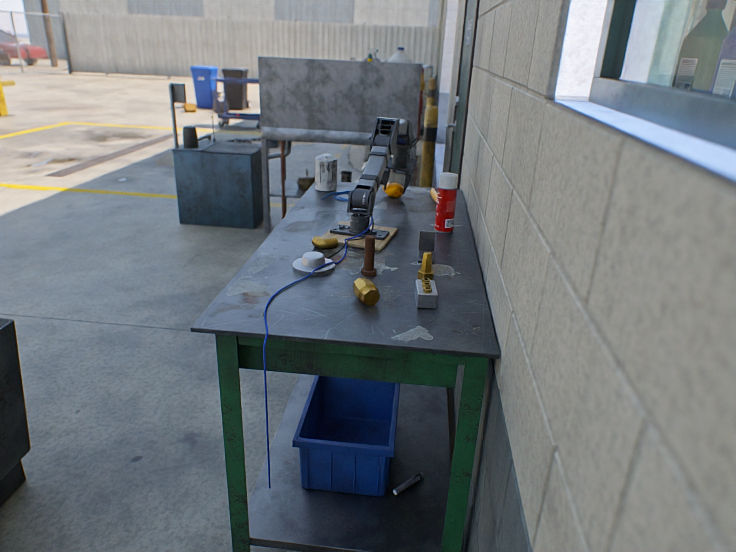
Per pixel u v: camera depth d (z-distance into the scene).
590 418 0.586
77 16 19.512
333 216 2.015
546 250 0.841
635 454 0.474
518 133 1.165
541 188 0.907
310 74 3.980
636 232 0.503
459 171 2.673
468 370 1.219
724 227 0.361
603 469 0.538
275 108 4.101
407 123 2.091
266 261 1.580
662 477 0.417
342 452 1.599
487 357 1.155
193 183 4.463
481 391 1.237
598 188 0.619
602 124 0.627
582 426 0.609
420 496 1.669
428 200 2.279
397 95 3.974
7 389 1.737
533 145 0.999
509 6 1.457
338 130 4.116
